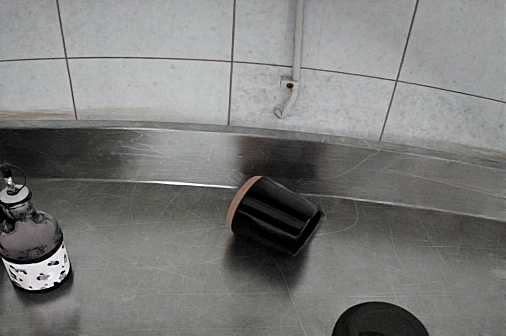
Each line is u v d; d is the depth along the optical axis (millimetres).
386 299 625
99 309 619
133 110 679
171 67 614
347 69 583
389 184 690
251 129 657
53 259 590
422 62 553
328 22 530
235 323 606
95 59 611
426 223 701
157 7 539
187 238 681
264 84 622
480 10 476
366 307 488
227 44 576
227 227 692
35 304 624
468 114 605
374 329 476
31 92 662
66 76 636
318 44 559
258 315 612
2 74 636
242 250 669
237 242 676
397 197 709
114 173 734
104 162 717
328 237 682
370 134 666
